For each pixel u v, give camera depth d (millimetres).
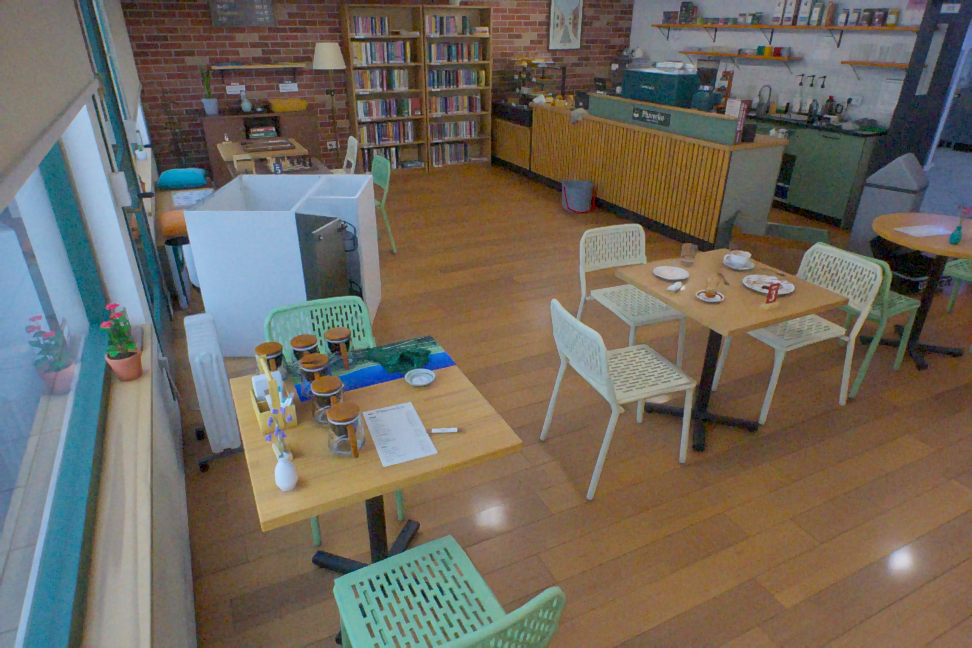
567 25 8236
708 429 2974
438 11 7421
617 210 6209
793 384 3348
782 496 2557
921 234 3324
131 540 1481
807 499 2542
